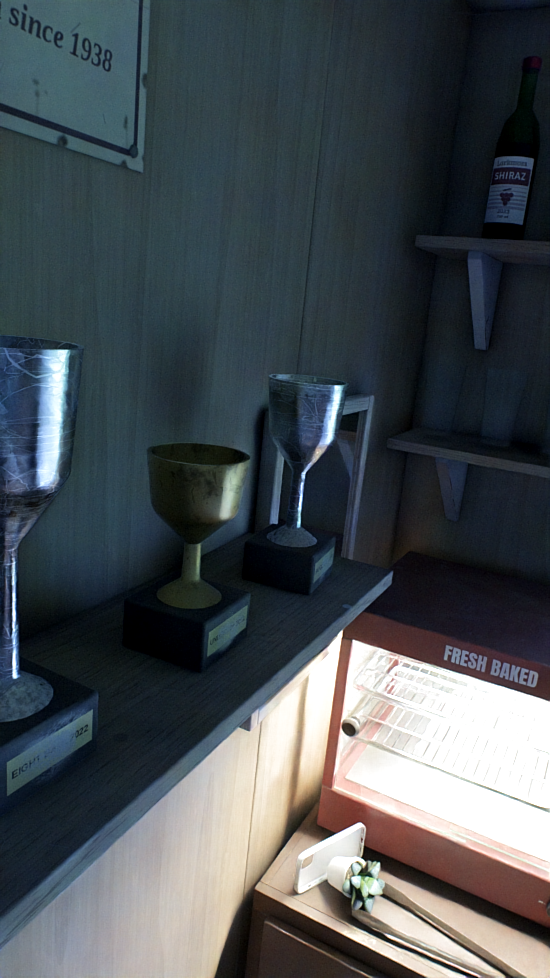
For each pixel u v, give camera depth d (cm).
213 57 65.9
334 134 91.0
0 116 47.0
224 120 69.5
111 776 43.7
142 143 59.5
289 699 119.1
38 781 41.4
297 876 115.5
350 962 108.9
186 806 93.0
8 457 35.7
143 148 59.7
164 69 60.4
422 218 128.9
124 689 53.2
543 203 131.4
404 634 115.1
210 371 76.5
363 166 101.1
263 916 117.1
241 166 73.7
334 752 125.9
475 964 107.1
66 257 55.0
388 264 118.2
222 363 78.4
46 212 52.3
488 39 130.5
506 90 130.7
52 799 41.2
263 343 85.7
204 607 58.1
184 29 61.6
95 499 64.0
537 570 144.9
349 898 116.8
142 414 67.5
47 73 49.6
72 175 53.8
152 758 45.7
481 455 123.6
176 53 61.3
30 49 48.0
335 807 128.1
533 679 106.6
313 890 117.7
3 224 49.2
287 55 77.2
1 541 39.3
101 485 64.3
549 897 112.2
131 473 67.9
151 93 59.6
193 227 68.6
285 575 74.1
